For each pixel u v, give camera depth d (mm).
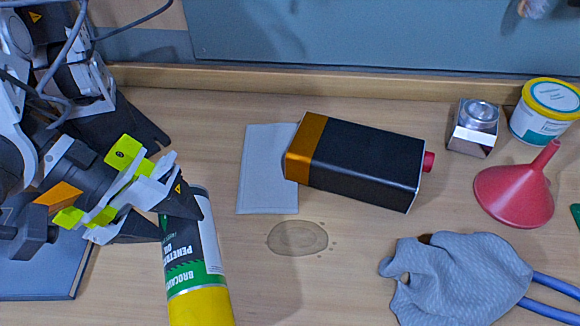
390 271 456
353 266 489
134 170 340
